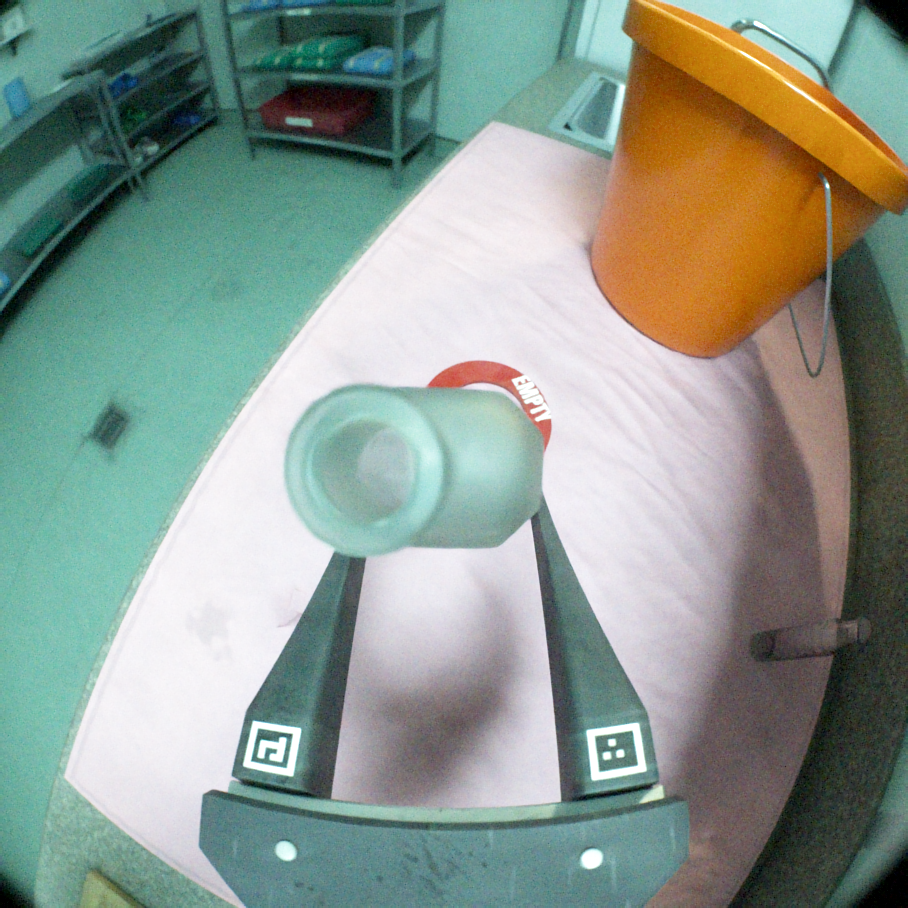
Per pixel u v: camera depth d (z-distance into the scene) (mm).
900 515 257
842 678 250
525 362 364
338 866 72
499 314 383
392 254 407
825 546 310
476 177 472
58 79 1076
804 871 135
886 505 282
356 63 1323
